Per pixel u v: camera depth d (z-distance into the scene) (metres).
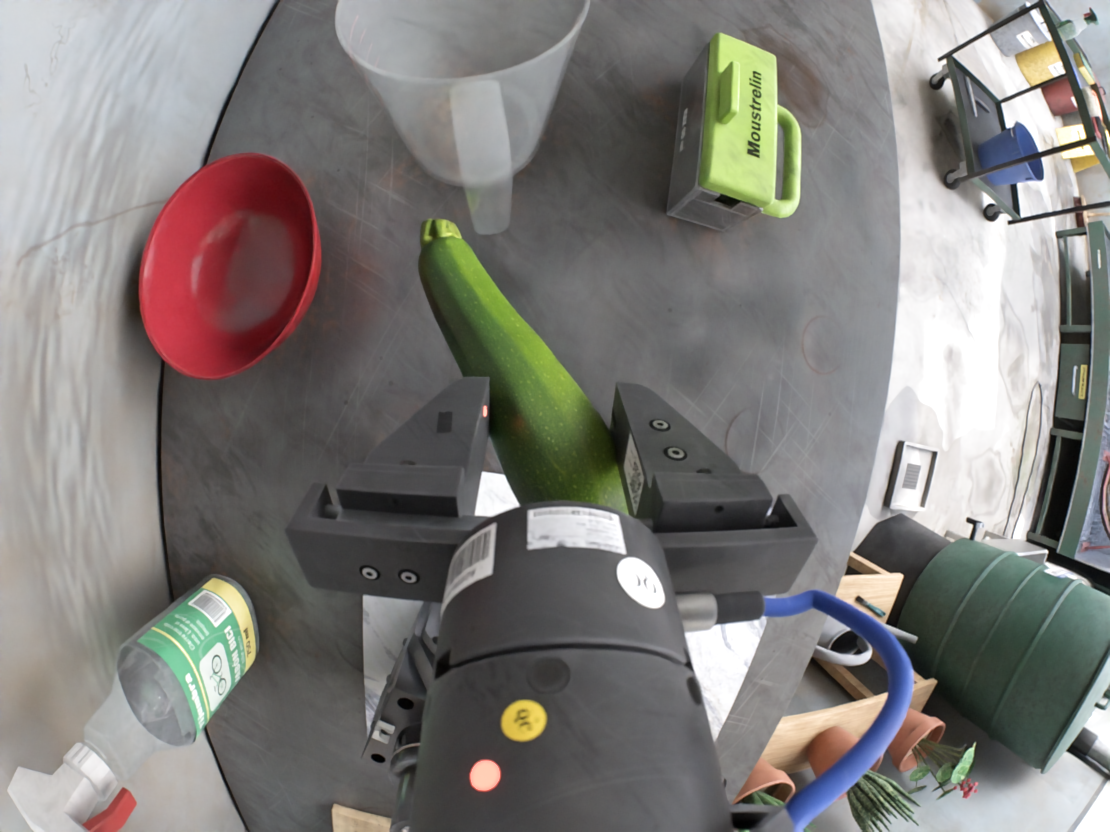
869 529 1.389
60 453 0.168
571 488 0.171
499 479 0.309
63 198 0.130
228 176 0.212
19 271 0.112
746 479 0.125
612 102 0.288
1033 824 0.300
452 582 0.093
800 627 0.363
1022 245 1.387
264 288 0.264
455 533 0.108
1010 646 0.636
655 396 0.182
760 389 0.328
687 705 0.063
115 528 0.227
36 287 0.129
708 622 0.100
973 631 0.772
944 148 1.265
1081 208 0.786
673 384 0.319
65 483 0.173
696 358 0.319
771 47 0.294
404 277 0.288
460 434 0.148
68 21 0.065
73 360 0.174
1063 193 1.434
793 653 0.367
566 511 0.096
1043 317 1.458
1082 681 0.385
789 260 0.319
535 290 0.300
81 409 0.187
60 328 0.157
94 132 0.133
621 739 0.053
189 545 0.288
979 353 1.389
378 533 0.105
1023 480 1.545
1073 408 1.391
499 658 0.066
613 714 0.056
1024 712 0.507
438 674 0.077
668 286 0.310
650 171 0.298
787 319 0.324
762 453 0.334
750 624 0.351
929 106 1.236
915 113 1.231
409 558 0.108
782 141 0.307
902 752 0.639
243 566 0.296
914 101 1.224
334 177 0.272
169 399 0.273
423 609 0.290
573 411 0.184
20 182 0.091
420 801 0.051
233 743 0.312
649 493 0.129
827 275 0.324
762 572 0.117
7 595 0.106
